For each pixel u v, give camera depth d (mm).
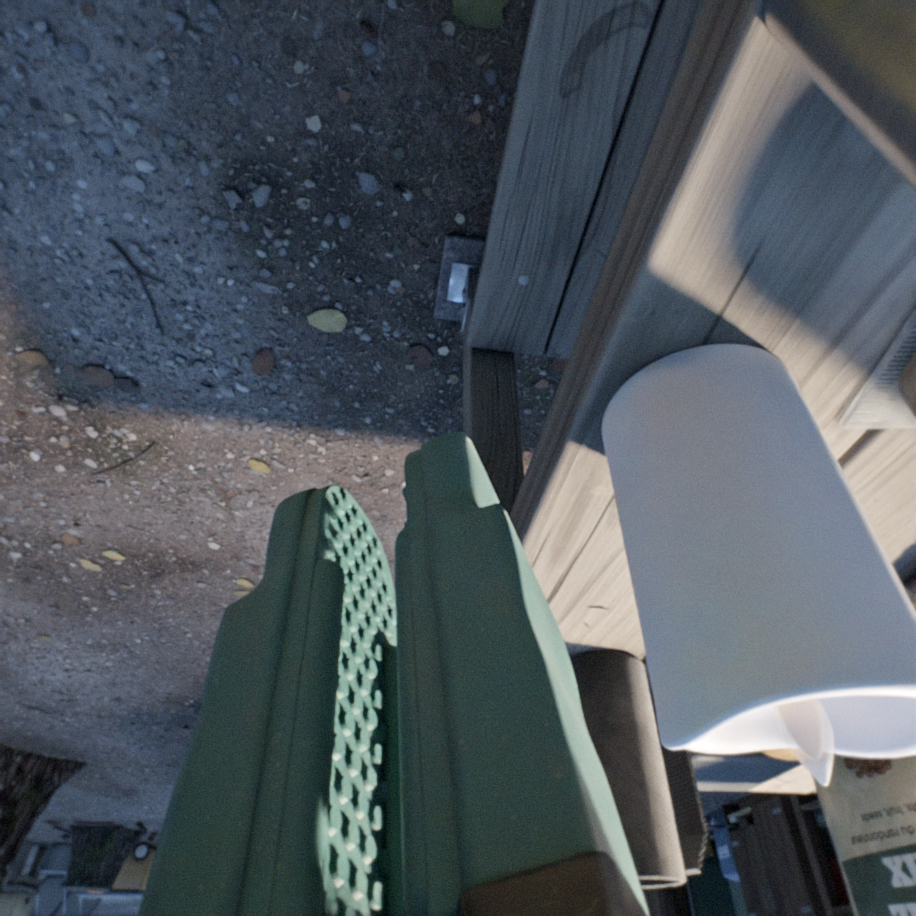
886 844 423
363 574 101
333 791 68
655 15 599
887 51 97
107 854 5147
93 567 1852
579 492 286
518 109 649
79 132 891
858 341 218
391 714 89
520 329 874
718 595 164
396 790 80
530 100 642
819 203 178
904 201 178
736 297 203
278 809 58
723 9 157
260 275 1076
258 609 81
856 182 173
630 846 351
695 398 204
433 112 872
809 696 140
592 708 405
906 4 98
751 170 171
